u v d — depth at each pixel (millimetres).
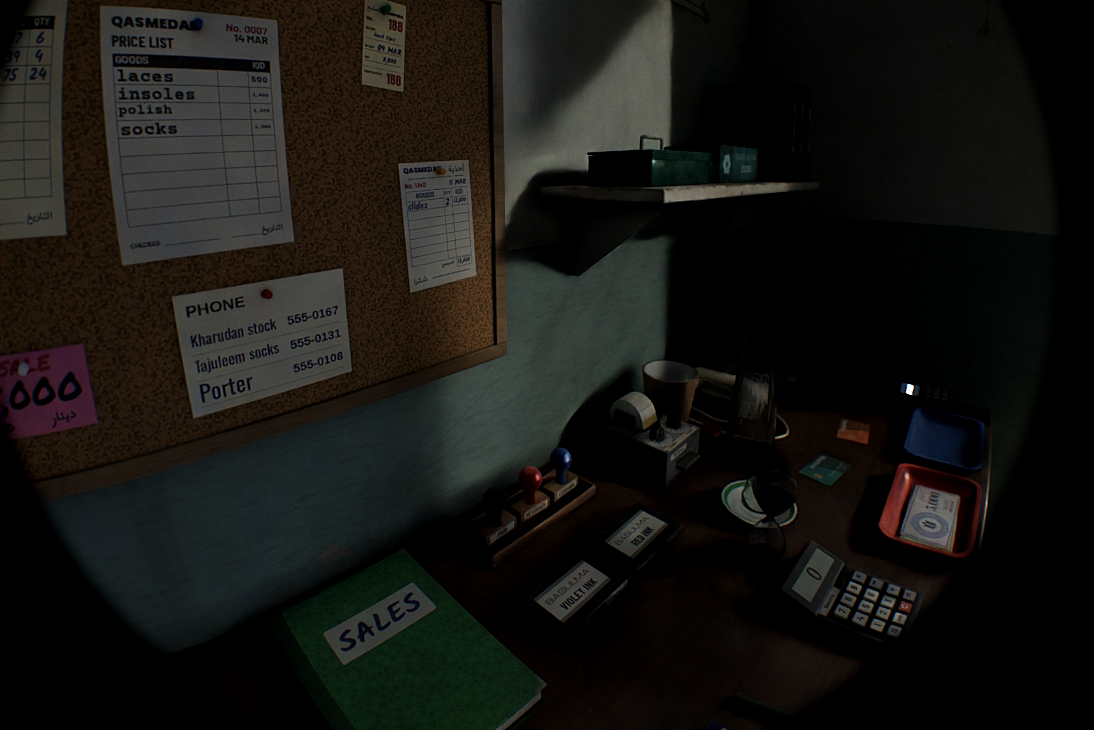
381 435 571
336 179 487
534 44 682
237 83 410
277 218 449
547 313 761
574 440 847
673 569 556
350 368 516
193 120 389
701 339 1174
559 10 710
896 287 1054
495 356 662
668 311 1039
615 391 924
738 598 503
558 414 807
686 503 679
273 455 481
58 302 331
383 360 546
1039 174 809
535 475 646
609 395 910
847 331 1144
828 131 1129
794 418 906
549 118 719
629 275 916
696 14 1004
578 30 744
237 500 457
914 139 994
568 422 829
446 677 400
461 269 609
